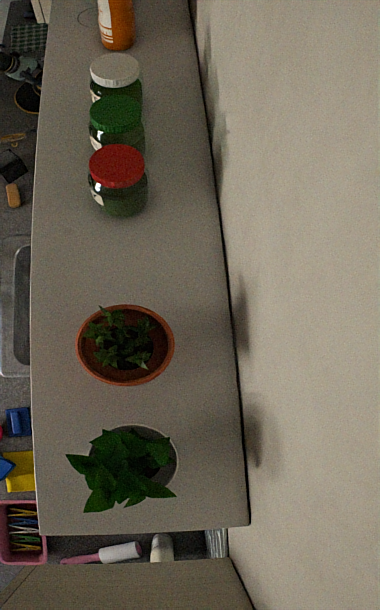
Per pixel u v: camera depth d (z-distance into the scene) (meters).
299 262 0.314
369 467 0.214
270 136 0.355
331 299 0.260
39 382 0.583
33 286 0.617
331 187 0.244
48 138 0.680
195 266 0.630
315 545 0.294
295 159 0.301
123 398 0.581
